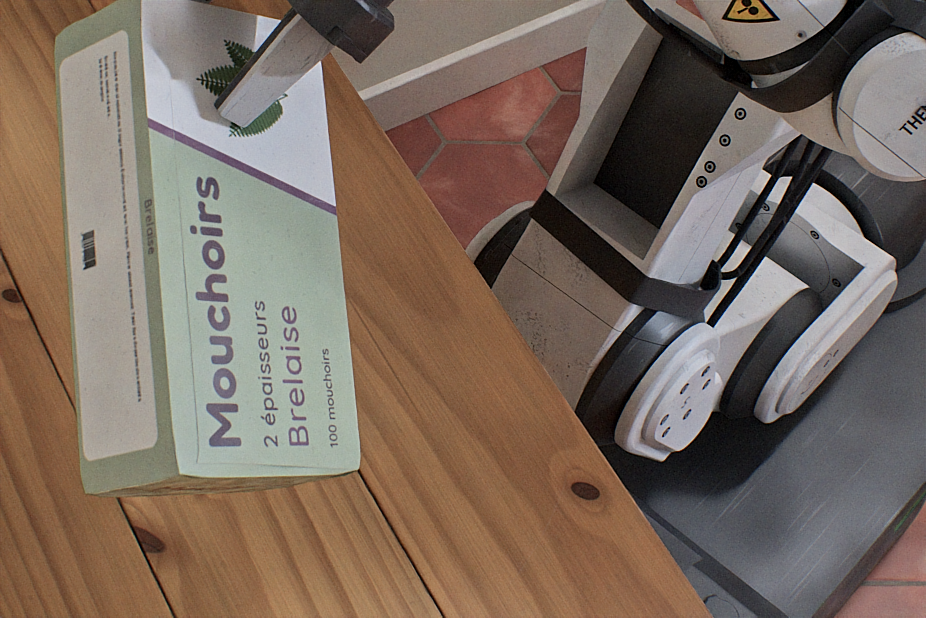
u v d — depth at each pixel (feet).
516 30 6.924
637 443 4.123
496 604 3.053
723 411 5.155
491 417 3.288
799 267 5.431
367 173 3.652
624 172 4.118
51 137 3.716
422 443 3.254
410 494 3.188
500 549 3.119
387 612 3.044
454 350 3.381
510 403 3.307
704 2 2.711
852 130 2.664
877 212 5.306
